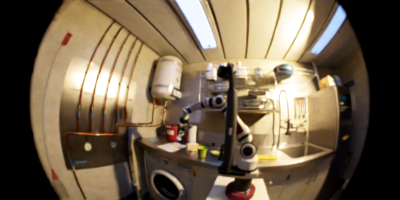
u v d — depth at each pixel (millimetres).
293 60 943
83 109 411
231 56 1255
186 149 861
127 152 820
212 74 1129
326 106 435
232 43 989
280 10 381
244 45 982
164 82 1078
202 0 488
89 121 462
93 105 485
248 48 1020
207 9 578
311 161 310
